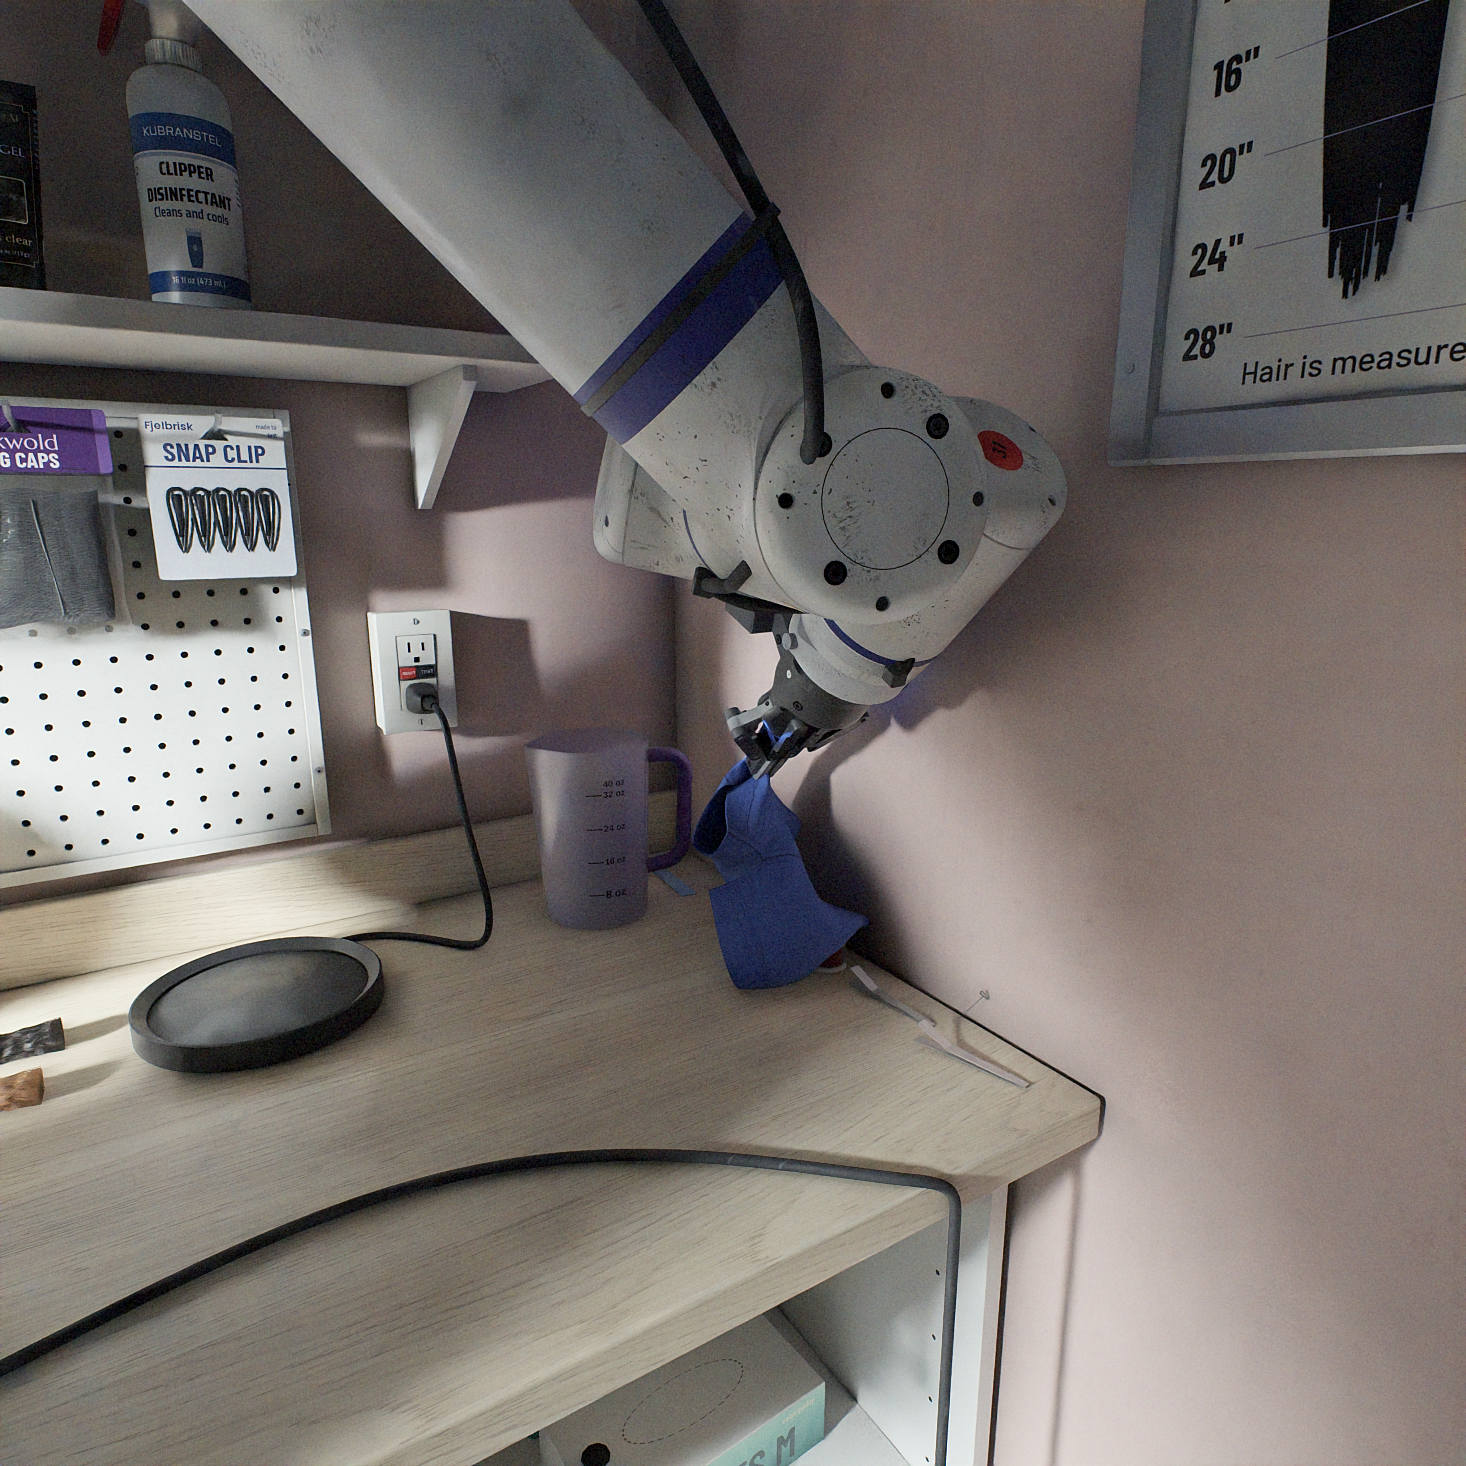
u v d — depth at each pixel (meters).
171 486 0.749
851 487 0.367
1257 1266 0.579
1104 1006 0.651
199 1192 0.566
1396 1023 0.496
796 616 0.660
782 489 0.361
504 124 0.318
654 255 0.339
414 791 0.971
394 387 0.888
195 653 0.820
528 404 0.956
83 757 0.791
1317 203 0.474
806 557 0.368
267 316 0.650
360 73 0.313
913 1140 0.611
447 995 0.794
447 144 0.321
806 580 0.372
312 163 0.819
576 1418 0.833
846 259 0.776
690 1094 0.659
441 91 0.314
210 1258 0.505
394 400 0.890
